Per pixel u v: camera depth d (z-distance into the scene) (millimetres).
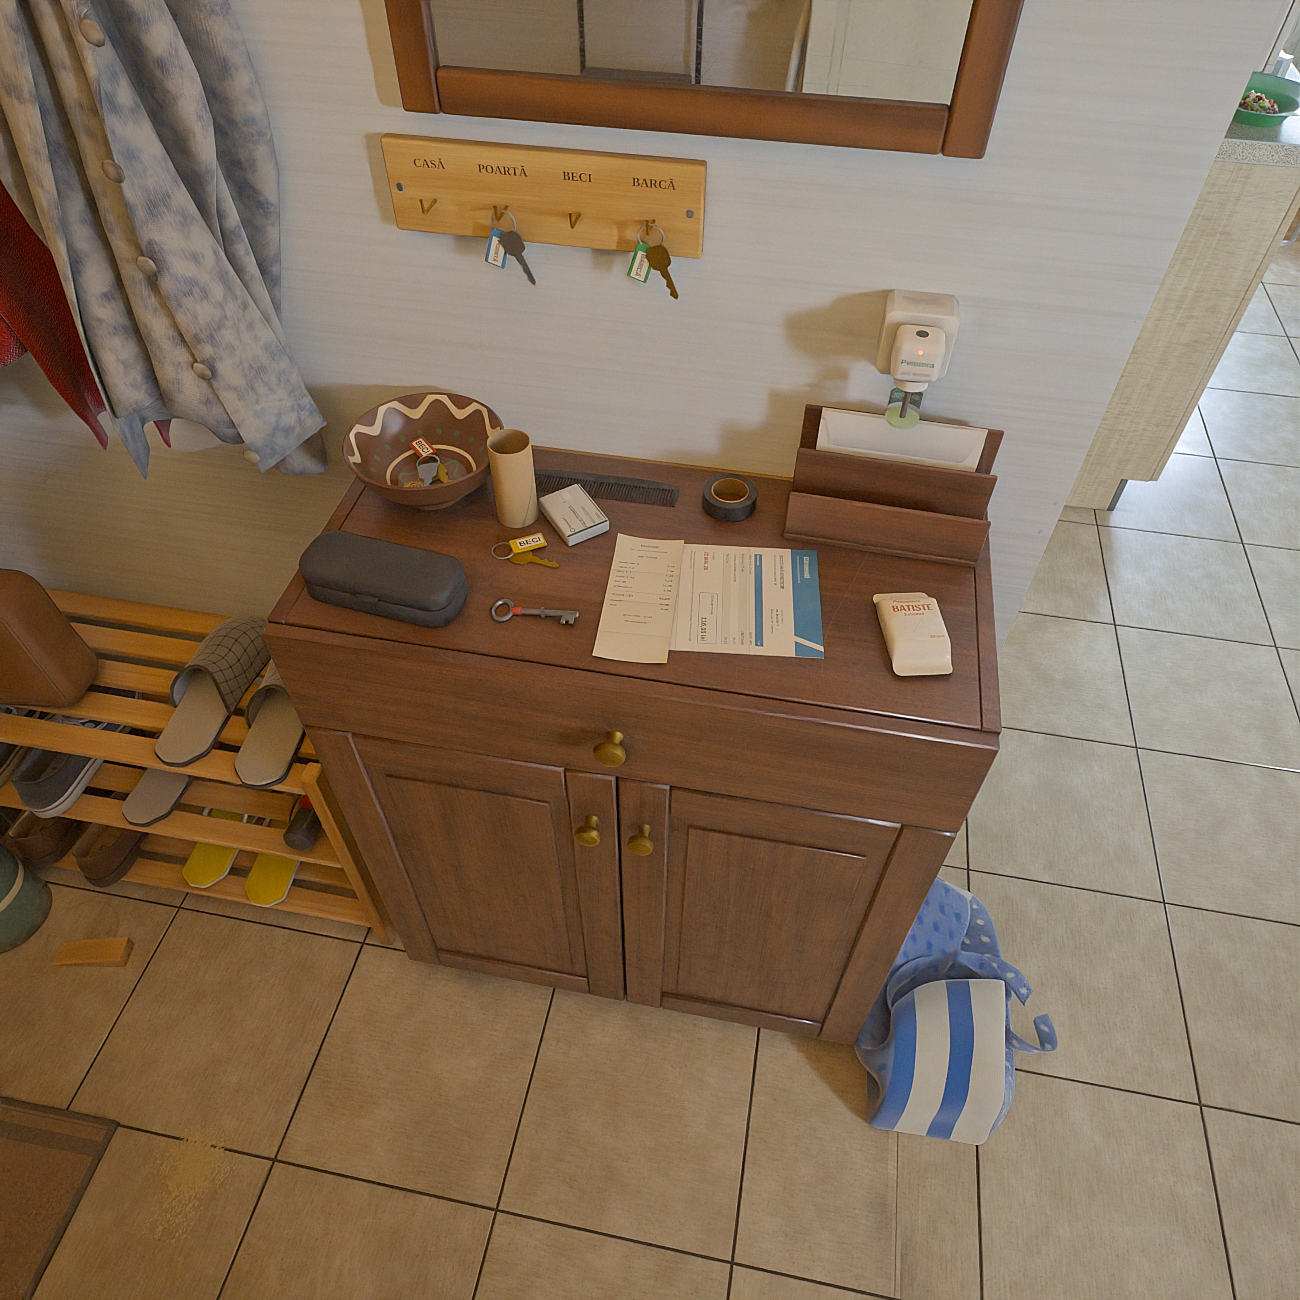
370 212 932
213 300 856
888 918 1094
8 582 1197
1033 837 1733
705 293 929
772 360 969
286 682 965
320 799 1243
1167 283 1905
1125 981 1557
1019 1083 1451
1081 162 781
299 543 1317
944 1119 1374
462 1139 1394
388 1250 1302
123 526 1362
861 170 817
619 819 1071
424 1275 1283
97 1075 1449
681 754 927
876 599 936
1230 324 1944
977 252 850
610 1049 1480
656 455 1087
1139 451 2195
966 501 967
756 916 1158
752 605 938
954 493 963
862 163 813
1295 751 1863
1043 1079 1455
